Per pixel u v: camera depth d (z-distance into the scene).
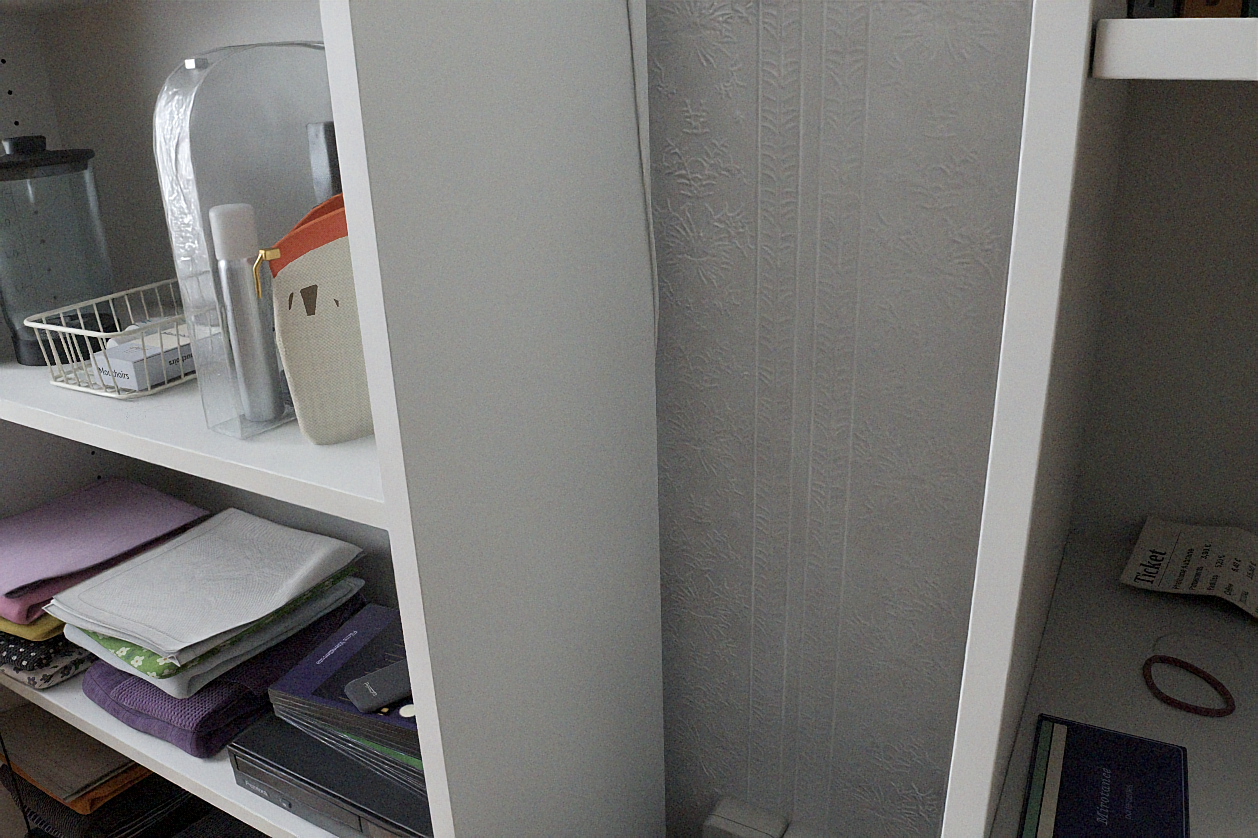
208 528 0.952
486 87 0.503
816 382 0.708
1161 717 0.443
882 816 0.809
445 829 0.584
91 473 1.107
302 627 0.857
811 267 0.681
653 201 0.727
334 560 0.872
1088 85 0.266
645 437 0.730
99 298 0.793
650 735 0.825
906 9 0.592
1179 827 0.373
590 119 0.597
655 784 0.852
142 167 0.956
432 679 0.539
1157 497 0.585
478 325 0.528
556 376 0.606
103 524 0.978
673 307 0.749
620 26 0.611
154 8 0.872
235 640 0.794
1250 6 0.384
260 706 0.841
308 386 0.591
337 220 0.571
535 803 0.663
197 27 0.851
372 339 0.472
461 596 0.551
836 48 0.622
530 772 0.651
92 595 0.835
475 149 0.503
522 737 0.635
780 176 0.670
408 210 0.465
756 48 0.648
